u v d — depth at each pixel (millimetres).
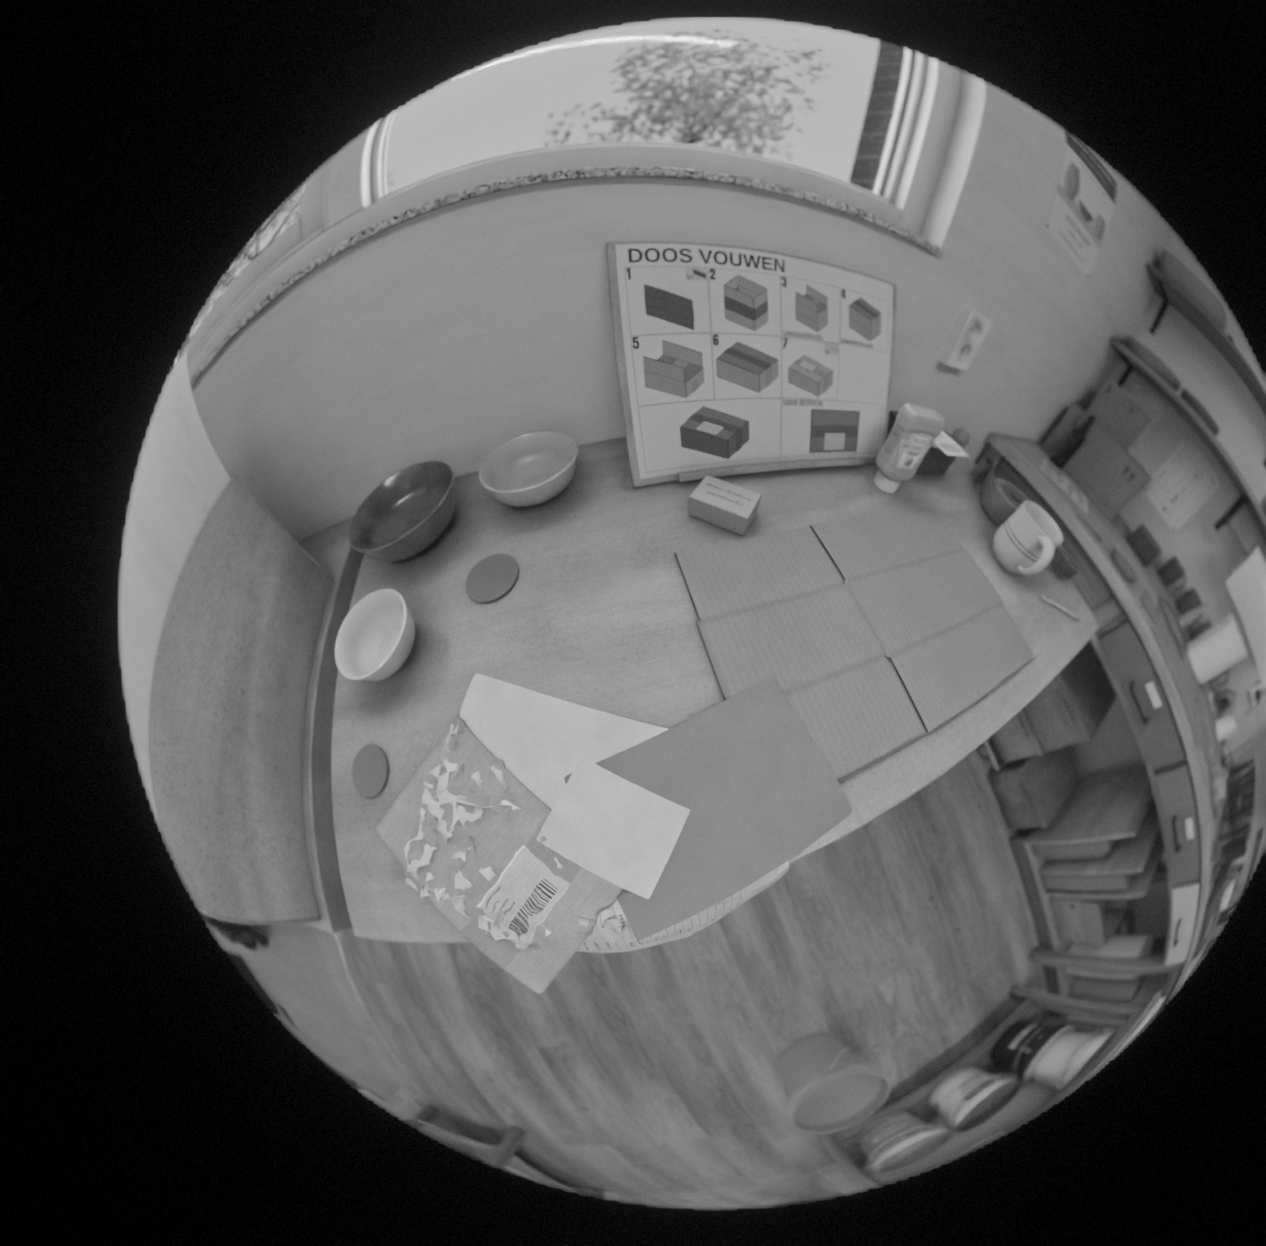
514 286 246
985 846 945
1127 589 482
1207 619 425
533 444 405
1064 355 498
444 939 155
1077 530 575
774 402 415
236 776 94
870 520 438
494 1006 523
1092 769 938
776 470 480
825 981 702
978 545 463
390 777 216
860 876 902
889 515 450
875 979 696
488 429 388
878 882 890
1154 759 389
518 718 267
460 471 419
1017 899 810
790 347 374
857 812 257
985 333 424
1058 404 680
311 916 103
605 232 230
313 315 127
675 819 242
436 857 188
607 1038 539
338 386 218
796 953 759
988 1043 374
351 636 244
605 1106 347
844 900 858
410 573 327
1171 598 547
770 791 254
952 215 233
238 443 148
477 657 290
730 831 241
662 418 383
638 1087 428
